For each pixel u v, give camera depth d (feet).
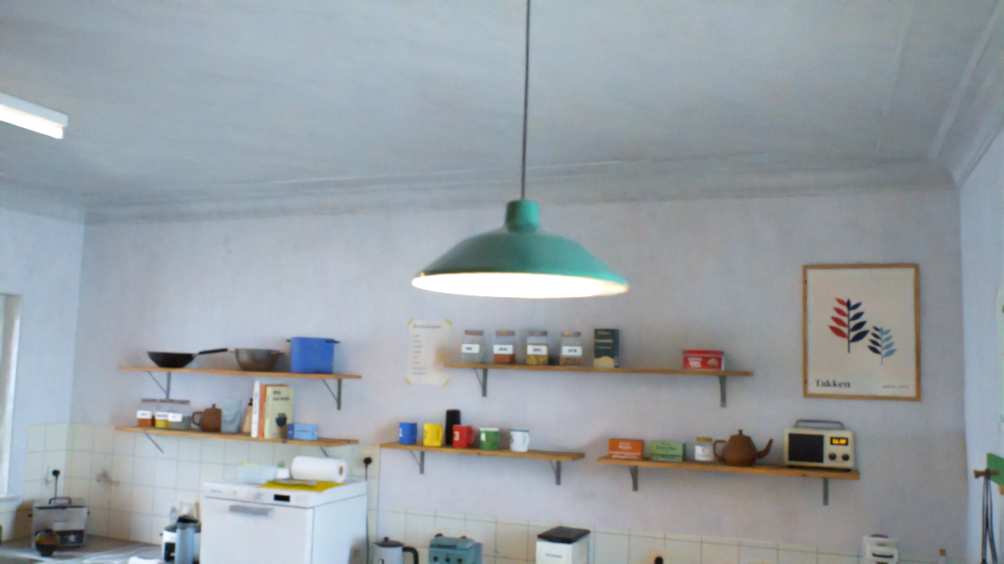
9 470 14.520
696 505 11.568
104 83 8.769
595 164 11.503
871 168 10.990
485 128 10.038
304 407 13.926
